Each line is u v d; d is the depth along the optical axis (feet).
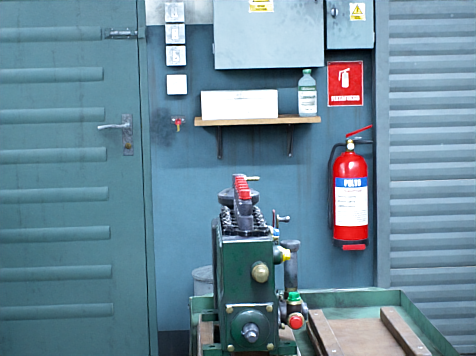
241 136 12.723
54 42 12.457
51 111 12.551
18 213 12.707
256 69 12.624
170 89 12.443
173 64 12.427
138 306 12.943
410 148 12.681
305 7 12.069
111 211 12.766
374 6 12.390
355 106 12.749
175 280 12.918
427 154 12.691
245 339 4.659
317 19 12.095
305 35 12.112
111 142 12.653
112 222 12.785
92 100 12.573
